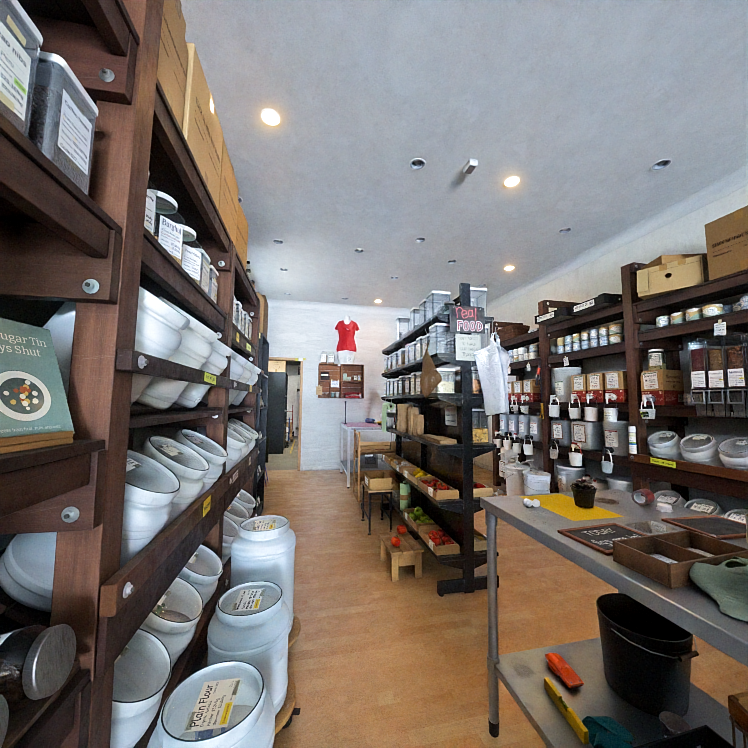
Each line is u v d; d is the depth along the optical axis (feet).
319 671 5.178
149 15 2.811
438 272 16.006
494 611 4.273
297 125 7.510
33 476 1.807
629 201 10.187
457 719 4.394
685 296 8.603
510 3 5.130
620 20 5.326
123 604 2.469
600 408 11.056
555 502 4.305
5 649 2.449
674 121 7.246
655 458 9.093
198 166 4.371
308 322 21.158
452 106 6.986
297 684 4.930
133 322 2.745
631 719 3.431
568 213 10.894
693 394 8.033
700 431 9.720
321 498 14.574
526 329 16.068
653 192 9.727
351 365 21.130
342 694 4.767
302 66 6.163
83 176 2.282
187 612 4.399
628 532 3.260
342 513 12.636
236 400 8.465
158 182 4.437
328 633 6.046
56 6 2.415
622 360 12.250
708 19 5.269
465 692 4.815
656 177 9.076
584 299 14.033
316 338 21.181
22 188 1.681
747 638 1.791
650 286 9.145
